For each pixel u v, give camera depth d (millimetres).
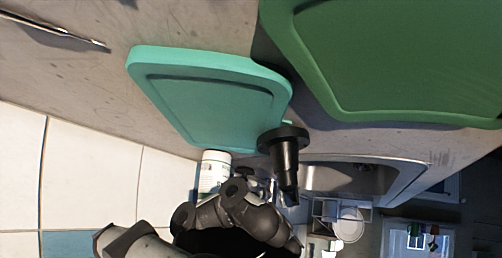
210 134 200
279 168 209
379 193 653
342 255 2104
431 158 229
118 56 56
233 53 87
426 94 98
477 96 78
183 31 60
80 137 110
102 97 83
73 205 113
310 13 57
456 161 211
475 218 1620
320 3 51
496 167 1501
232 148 255
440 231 1756
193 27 60
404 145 212
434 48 61
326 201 824
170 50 67
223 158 299
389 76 93
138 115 131
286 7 52
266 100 135
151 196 253
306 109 165
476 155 172
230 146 250
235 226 136
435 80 82
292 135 189
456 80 75
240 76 99
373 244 1999
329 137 229
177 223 97
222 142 231
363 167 617
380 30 61
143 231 65
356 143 237
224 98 126
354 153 277
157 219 272
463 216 1672
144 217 241
